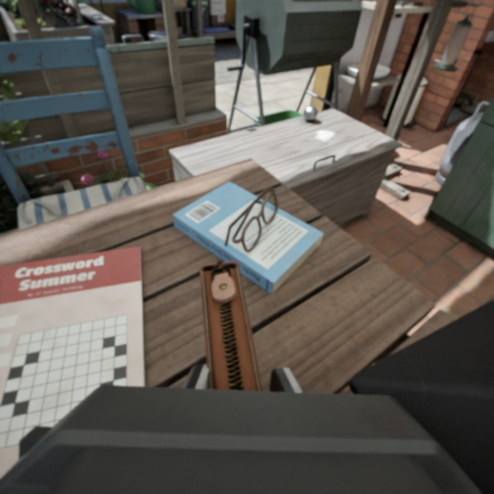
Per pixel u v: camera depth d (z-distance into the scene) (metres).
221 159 1.210
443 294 1.383
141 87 1.351
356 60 2.463
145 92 1.374
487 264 1.535
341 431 0.075
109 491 0.056
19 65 0.734
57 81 1.098
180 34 3.820
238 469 0.063
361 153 1.327
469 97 3.009
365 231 1.652
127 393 0.086
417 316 0.406
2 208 1.037
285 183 1.121
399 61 2.675
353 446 0.071
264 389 0.327
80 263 0.422
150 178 1.568
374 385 0.129
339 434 0.074
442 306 1.331
